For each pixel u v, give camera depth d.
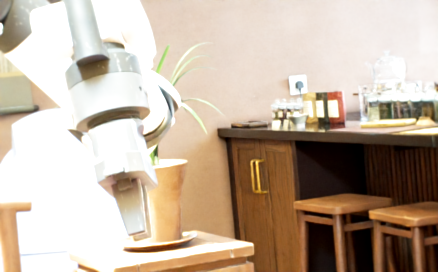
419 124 4.449
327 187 5.086
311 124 5.243
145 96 1.382
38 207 2.957
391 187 4.968
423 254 4.140
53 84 1.601
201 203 5.615
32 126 3.058
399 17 6.028
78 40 1.344
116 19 1.389
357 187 5.146
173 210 2.476
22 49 1.574
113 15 1.383
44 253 2.963
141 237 1.369
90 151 1.645
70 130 1.645
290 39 5.783
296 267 5.135
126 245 2.459
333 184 5.098
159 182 2.445
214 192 5.641
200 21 5.591
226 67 5.650
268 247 5.364
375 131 4.402
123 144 1.337
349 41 5.915
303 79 5.806
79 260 2.523
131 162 1.318
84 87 1.360
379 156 5.026
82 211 2.966
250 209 5.507
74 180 2.965
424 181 4.738
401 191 4.902
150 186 1.403
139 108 1.372
